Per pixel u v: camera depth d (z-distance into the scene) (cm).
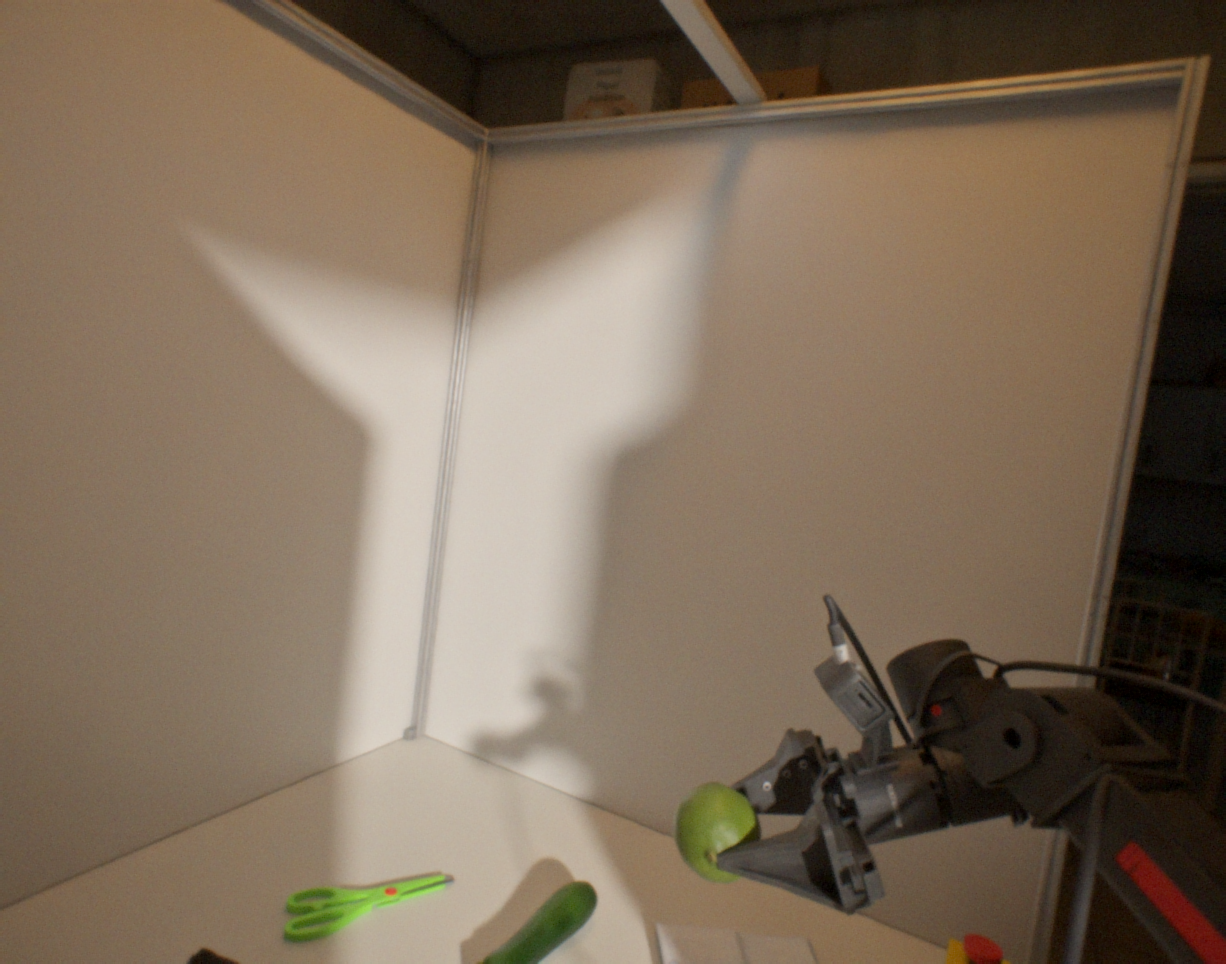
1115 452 87.2
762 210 109.8
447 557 138.4
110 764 92.1
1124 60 182.9
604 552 122.5
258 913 87.9
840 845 46.6
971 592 96.3
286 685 113.8
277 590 110.0
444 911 92.5
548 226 127.9
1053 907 90.1
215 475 98.8
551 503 127.4
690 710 115.1
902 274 100.4
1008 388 94.3
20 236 76.3
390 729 135.5
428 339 129.8
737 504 111.6
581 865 105.9
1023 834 93.4
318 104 104.0
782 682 108.2
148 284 87.8
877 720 49.9
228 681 104.9
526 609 129.9
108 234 83.3
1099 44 185.1
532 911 94.6
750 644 110.6
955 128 97.3
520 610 130.5
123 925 83.5
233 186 95.1
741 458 111.3
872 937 97.9
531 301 129.5
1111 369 89.0
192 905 87.9
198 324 93.8
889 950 95.8
